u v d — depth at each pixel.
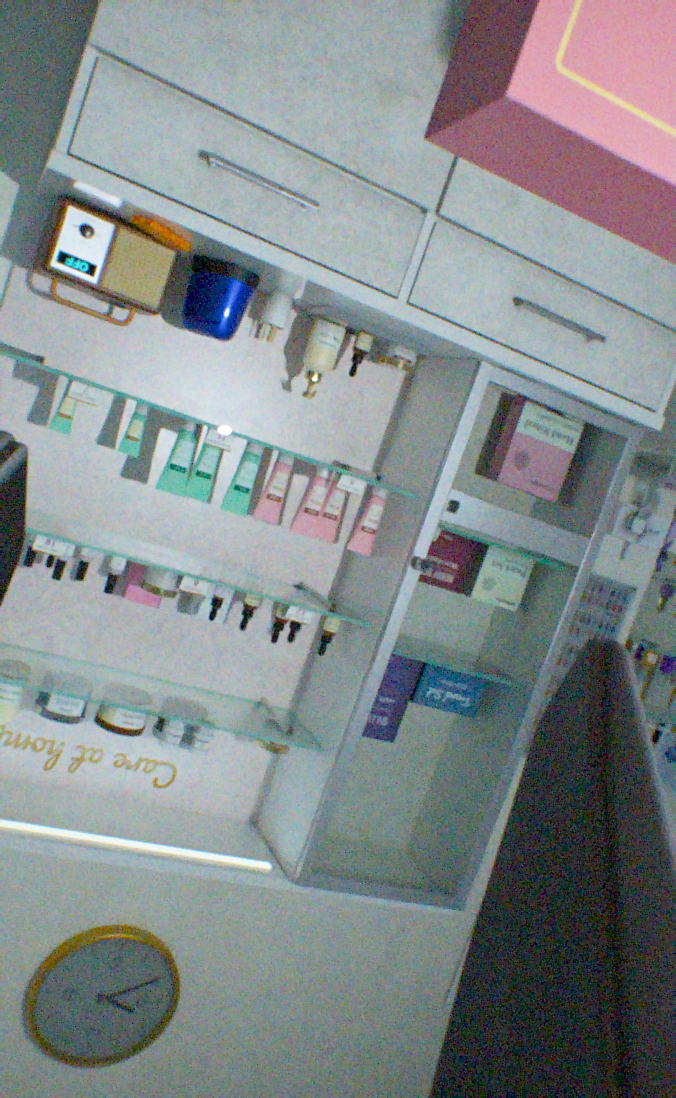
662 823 0.059
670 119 0.261
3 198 1.678
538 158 0.280
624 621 2.339
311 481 1.814
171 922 2.093
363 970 2.296
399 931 2.307
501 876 0.074
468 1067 0.068
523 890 0.067
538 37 0.246
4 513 0.074
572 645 2.296
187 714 1.824
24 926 1.979
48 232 1.599
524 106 0.250
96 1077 2.111
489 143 0.282
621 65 0.254
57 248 1.572
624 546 2.291
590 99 0.253
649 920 0.054
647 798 0.060
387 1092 2.401
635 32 0.253
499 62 0.255
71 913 2.009
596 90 0.253
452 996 2.396
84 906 2.015
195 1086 2.204
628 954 0.052
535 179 0.298
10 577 0.080
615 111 0.256
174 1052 2.166
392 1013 2.353
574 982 0.054
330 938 2.244
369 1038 2.345
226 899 2.127
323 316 1.799
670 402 2.053
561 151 0.270
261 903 2.160
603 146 0.258
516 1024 0.061
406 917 2.305
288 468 1.835
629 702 0.067
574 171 0.281
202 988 2.155
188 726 1.830
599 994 0.050
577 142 0.260
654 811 0.060
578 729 0.067
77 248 1.586
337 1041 2.314
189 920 2.107
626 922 0.053
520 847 0.071
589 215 0.313
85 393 1.579
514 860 0.072
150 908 2.068
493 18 0.269
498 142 0.279
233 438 1.678
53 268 1.578
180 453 1.705
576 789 0.063
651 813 0.060
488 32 0.270
